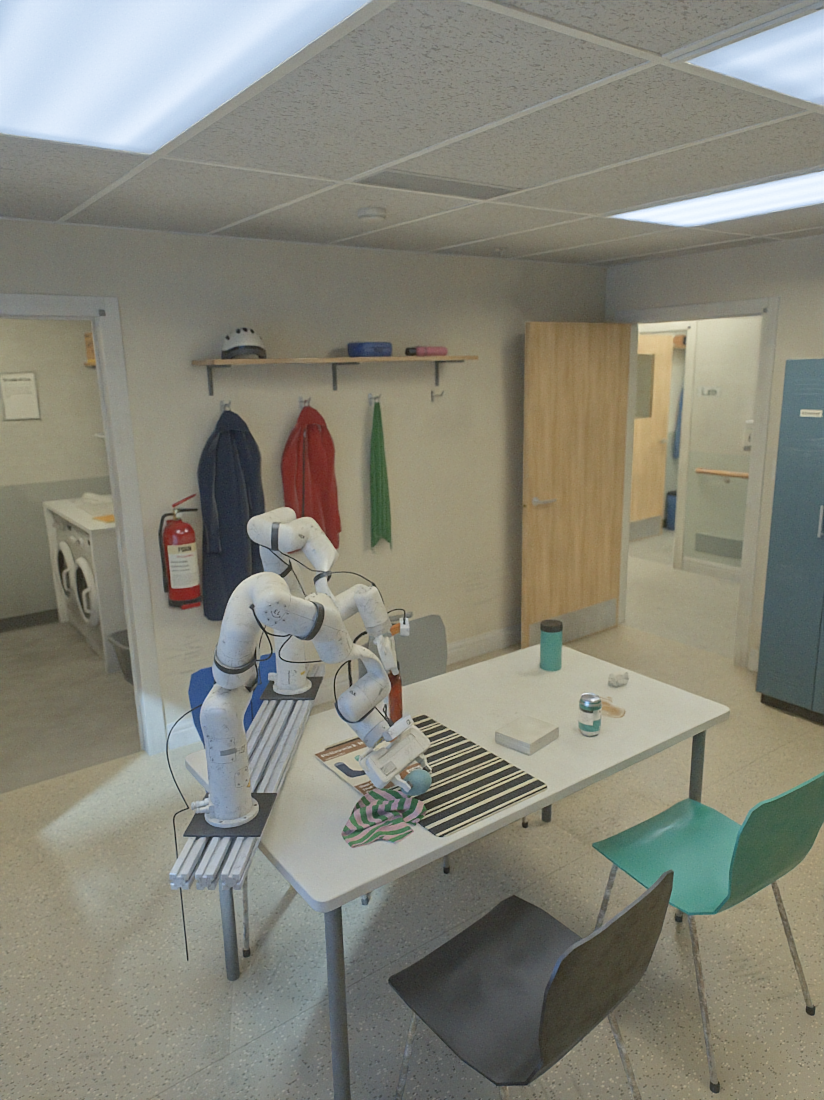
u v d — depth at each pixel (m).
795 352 4.142
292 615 1.660
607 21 1.391
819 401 3.641
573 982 1.432
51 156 2.179
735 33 1.449
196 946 2.524
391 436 4.279
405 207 2.973
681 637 5.199
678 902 2.020
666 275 4.691
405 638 3.155
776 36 1.458
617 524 5.223
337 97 1.743
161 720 3.772
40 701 4.425
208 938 2.558
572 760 2.157
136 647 3.654
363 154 2.215
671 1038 2.148
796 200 3.001
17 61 1.494
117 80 1.597
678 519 6.780
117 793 3.444
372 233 3.541
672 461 8.432
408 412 4.318
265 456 3.856
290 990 2.338
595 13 1.357
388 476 4.316
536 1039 1.630
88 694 4.504
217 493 3.675
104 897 2.770
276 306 3.749
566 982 1.413
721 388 6.266
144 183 2.508
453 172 2.447
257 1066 2.091
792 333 4.139
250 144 2.094
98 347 3.367
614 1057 2.093
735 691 4.344
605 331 4.804
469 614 4.871
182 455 3.608
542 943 1.886
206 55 1.478
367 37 1.431
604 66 1.600
